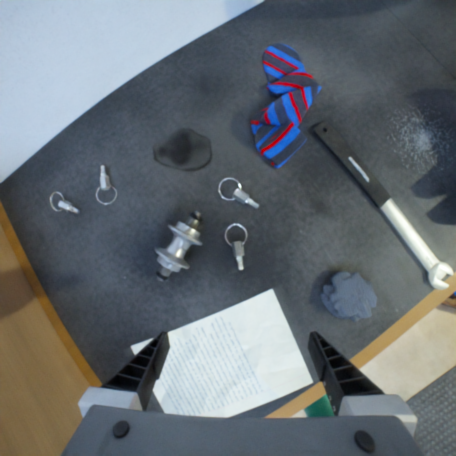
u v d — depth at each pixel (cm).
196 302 35.6
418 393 107.1
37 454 23.9
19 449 23.0
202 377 34.4
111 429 7.9
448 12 37.6
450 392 106.2
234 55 38.9
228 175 37.0
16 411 24.5
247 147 37.2
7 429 23.0
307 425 7.9
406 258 34.3
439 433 105.1
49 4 23.7
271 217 36.1
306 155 36.6
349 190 35.8
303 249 35.4
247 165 37.0
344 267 34.8
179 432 7.9
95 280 36.7
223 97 38.2
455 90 36.2
